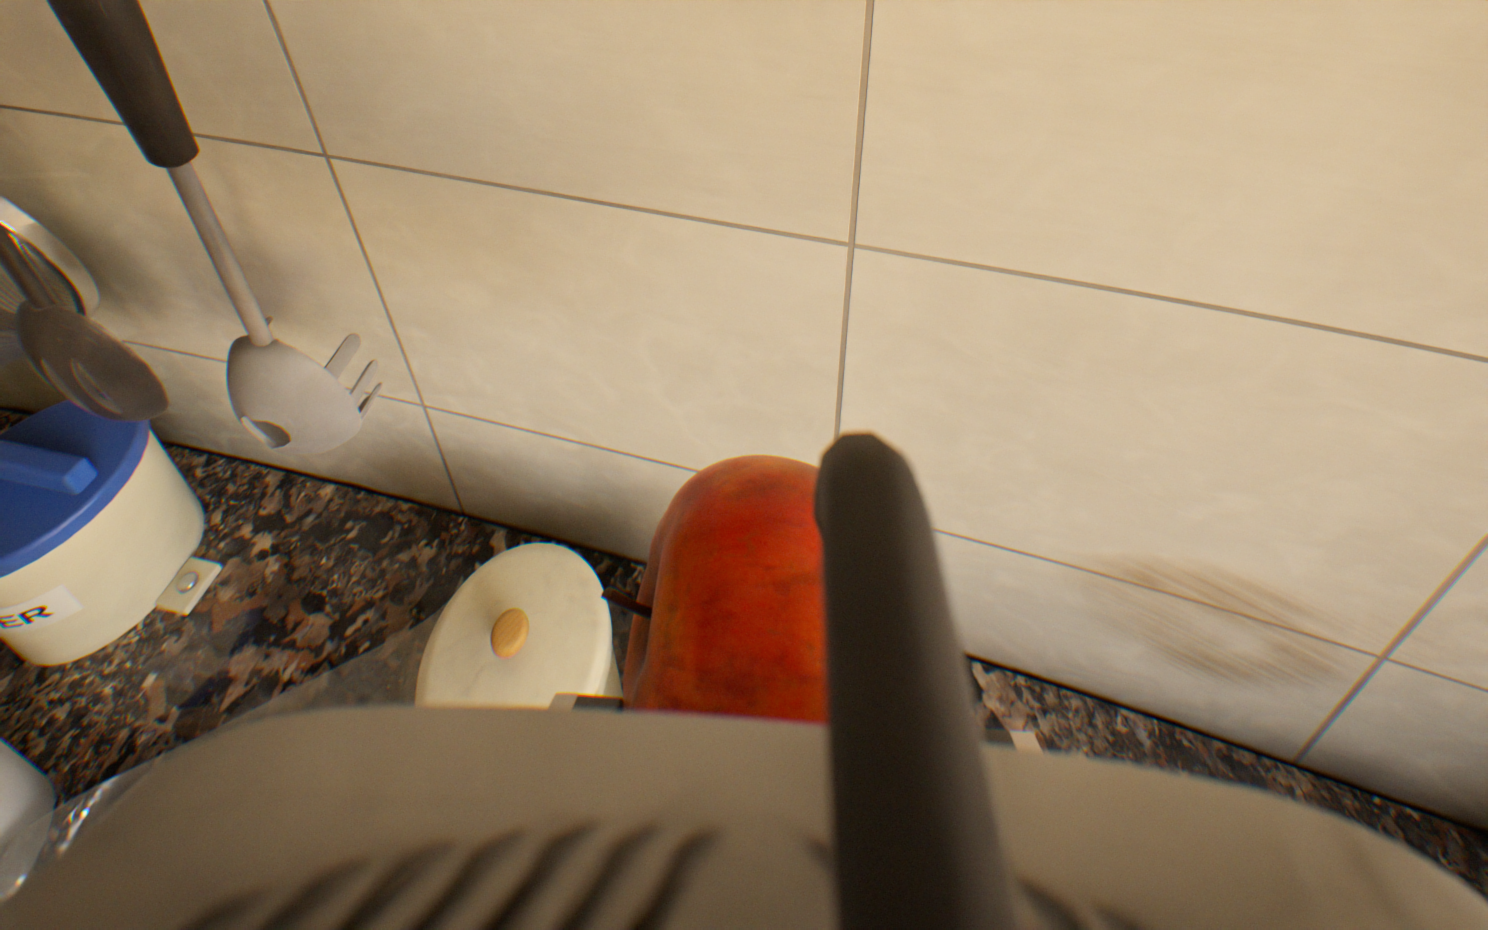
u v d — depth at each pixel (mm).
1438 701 362
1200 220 262
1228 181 251
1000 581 405
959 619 435
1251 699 400
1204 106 240
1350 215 247
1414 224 244
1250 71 230
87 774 421
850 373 348
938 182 280
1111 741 420
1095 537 366
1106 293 288
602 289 359
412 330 417
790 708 138
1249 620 368
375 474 520
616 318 368
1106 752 417
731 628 144
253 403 329
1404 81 221
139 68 256
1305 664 374
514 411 436
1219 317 281
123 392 377
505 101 311
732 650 142
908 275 307
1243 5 221
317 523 514
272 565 495
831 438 377
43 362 364
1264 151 243
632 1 270
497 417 444
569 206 334
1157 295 283
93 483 436
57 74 371
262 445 537
